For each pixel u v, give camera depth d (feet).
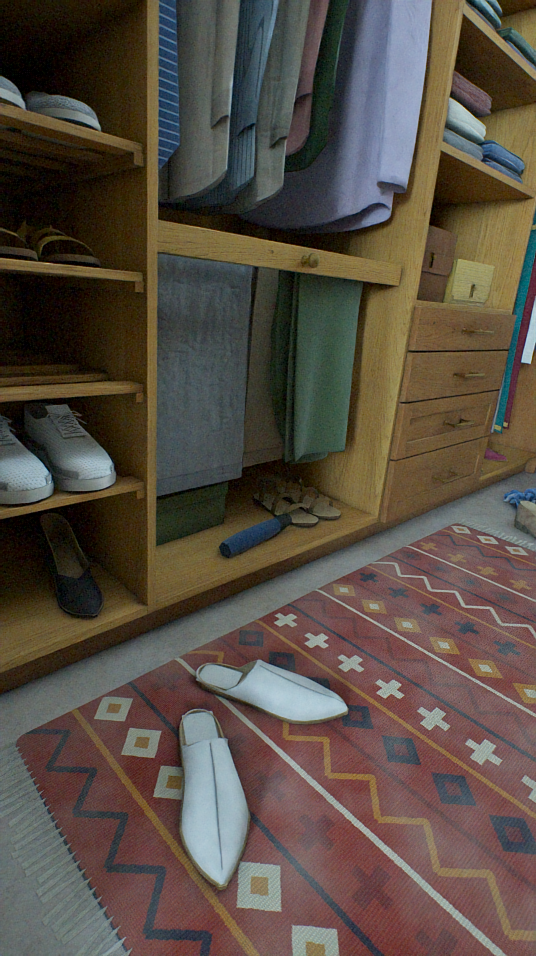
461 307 5.017
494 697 3.231
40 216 3.487
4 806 2.338
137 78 2.446
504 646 3.741
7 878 2.058
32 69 3.161
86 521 3.838
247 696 2.998
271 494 5.447
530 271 6.437
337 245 4.863
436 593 4.378
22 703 2.916
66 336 3.523
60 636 2.997
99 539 3.723
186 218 4.762
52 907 1.974
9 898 1.991
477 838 2.346
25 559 3.794
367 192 4.089
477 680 3.370
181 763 2.590
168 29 2.677
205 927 1.937
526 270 6.452
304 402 4.168
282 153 3.440
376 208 4.271
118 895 2.016
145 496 3.111
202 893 2.047
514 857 2.276
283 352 4.102
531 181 5.414
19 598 3.323
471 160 4.425
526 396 7.971
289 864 2.179
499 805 2.514
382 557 4.971
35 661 3.062
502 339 5.704
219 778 2.362
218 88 3.028
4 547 3.939
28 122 2.159
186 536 4.355
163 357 3.493
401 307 4.494
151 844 2.211
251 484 5.693
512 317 5.716
